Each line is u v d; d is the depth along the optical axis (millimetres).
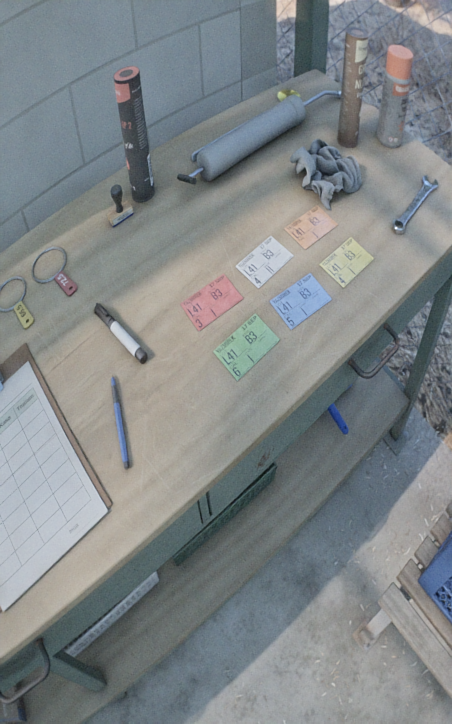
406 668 1232
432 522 1472
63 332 797
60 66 955
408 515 1492
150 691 1231
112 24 986
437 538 1104
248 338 777
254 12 1239
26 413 708
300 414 828
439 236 900
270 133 1024
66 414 714
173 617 1151
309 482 1339
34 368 755
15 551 592
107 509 635
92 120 1100
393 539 1454
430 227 914
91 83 1040
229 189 977
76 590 574
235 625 1339
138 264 873
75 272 870
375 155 1041
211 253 881
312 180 957
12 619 545
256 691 1232
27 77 910
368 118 1129
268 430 703
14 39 835
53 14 867
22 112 949
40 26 862
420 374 1373
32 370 751
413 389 1431
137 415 712
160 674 1259
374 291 825
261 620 1345
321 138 1074
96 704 1020
